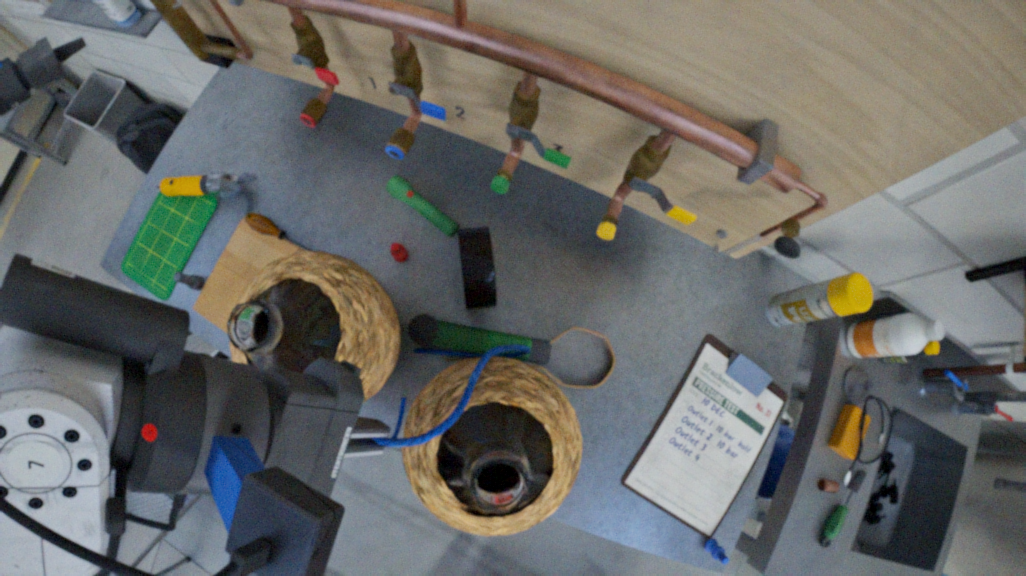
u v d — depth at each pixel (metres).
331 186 0.723
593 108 0.391
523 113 0.377
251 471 0.161
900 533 0.674
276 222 0.709
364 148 0.739
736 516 0.592
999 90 0.133
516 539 1.391
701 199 0.444
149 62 1.085
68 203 1.705
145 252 0.695
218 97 0.775
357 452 0.305
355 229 0.705
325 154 0.738
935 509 0.608
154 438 0.155
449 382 0.427
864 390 0.622
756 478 0.606
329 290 0.416
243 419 0.199
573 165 0.512
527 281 0.684
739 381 0.637
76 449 0.116
